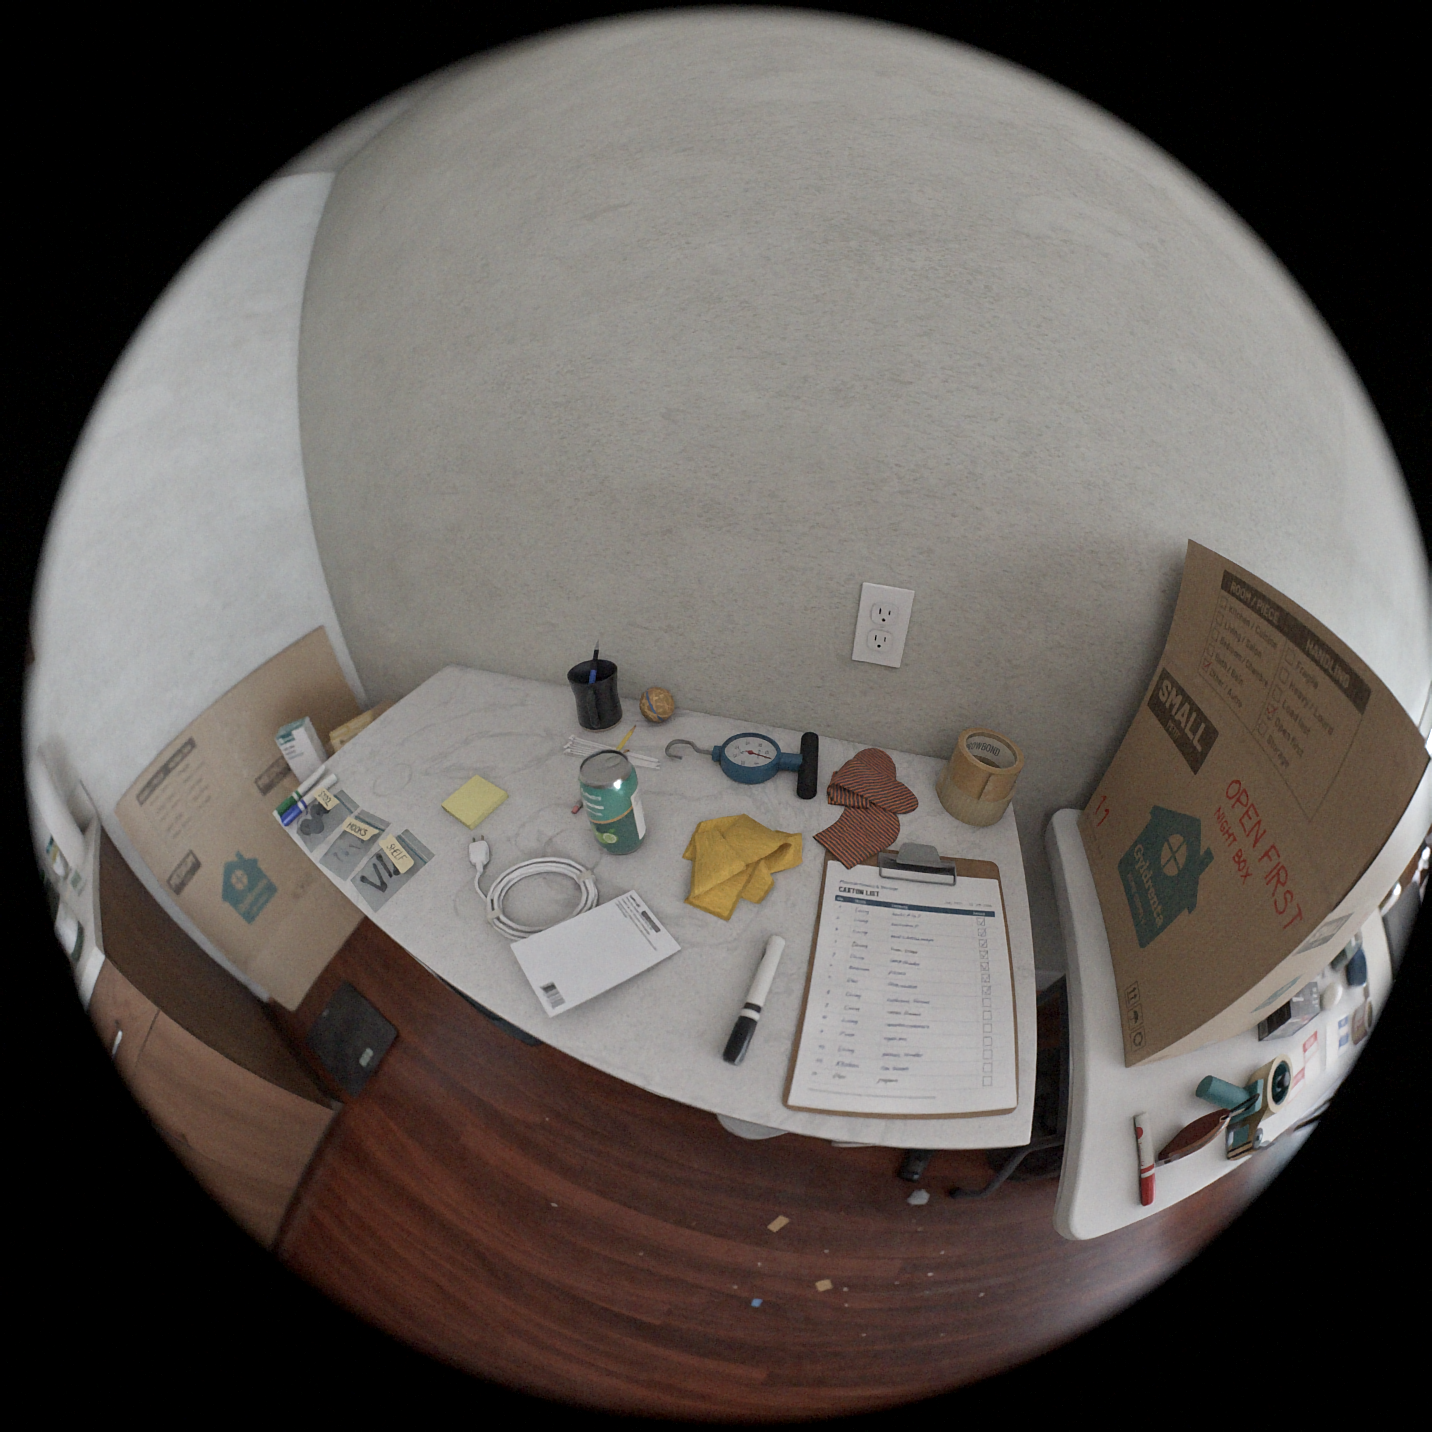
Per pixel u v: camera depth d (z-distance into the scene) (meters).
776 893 0.469
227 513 0.527
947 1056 0.296
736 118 0.176
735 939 0.422
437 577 0.781
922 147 0.158
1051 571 0.452
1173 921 0.283
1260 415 0.164
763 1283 0.363
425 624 0.874
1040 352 0.306
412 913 0.405
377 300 0.415
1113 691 0.495
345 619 1.003
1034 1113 0.528
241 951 0.580
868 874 0.481
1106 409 0.309
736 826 0.527
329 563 0.894
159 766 0.408
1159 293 0.160
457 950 0.379
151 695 0.387
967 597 0.514
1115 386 0.285
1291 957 0.098
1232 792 0.240
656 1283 0.353
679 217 0.313
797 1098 0.280
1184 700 0.343
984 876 0.467
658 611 0.673
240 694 0.688
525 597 0.738
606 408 0.509
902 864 0.490
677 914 0.445
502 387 0.516
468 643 0.857
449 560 0.745
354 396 0.567
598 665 0.717
